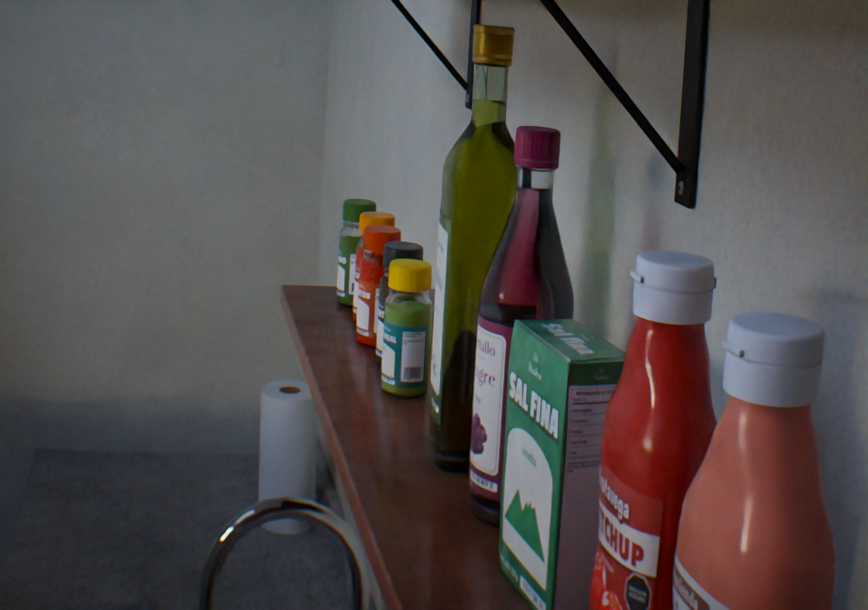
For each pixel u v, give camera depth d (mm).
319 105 2518
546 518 647
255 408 2496
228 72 2451
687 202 760
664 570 534
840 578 567
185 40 2418
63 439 2359
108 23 2363
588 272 942
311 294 1325
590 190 949
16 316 2320
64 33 2334
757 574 421
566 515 638
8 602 1692
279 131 2492
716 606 435
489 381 767
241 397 2485
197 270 2444
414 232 1583
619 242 883
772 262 660
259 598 1840
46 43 2322
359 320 1152
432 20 1544
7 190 2306
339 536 1344
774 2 677
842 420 579
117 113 2377
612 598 553
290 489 2088
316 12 2507
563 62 1030
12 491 2326
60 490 2121
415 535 743
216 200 2452
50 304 2343
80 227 2359
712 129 745
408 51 1685
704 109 758
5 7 2291
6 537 2323
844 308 585
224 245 2461
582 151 972
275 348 2506
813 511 430
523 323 705
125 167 2386
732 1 728
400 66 1736
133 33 2381
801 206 634
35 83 2318
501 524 713
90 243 2367
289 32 2490
